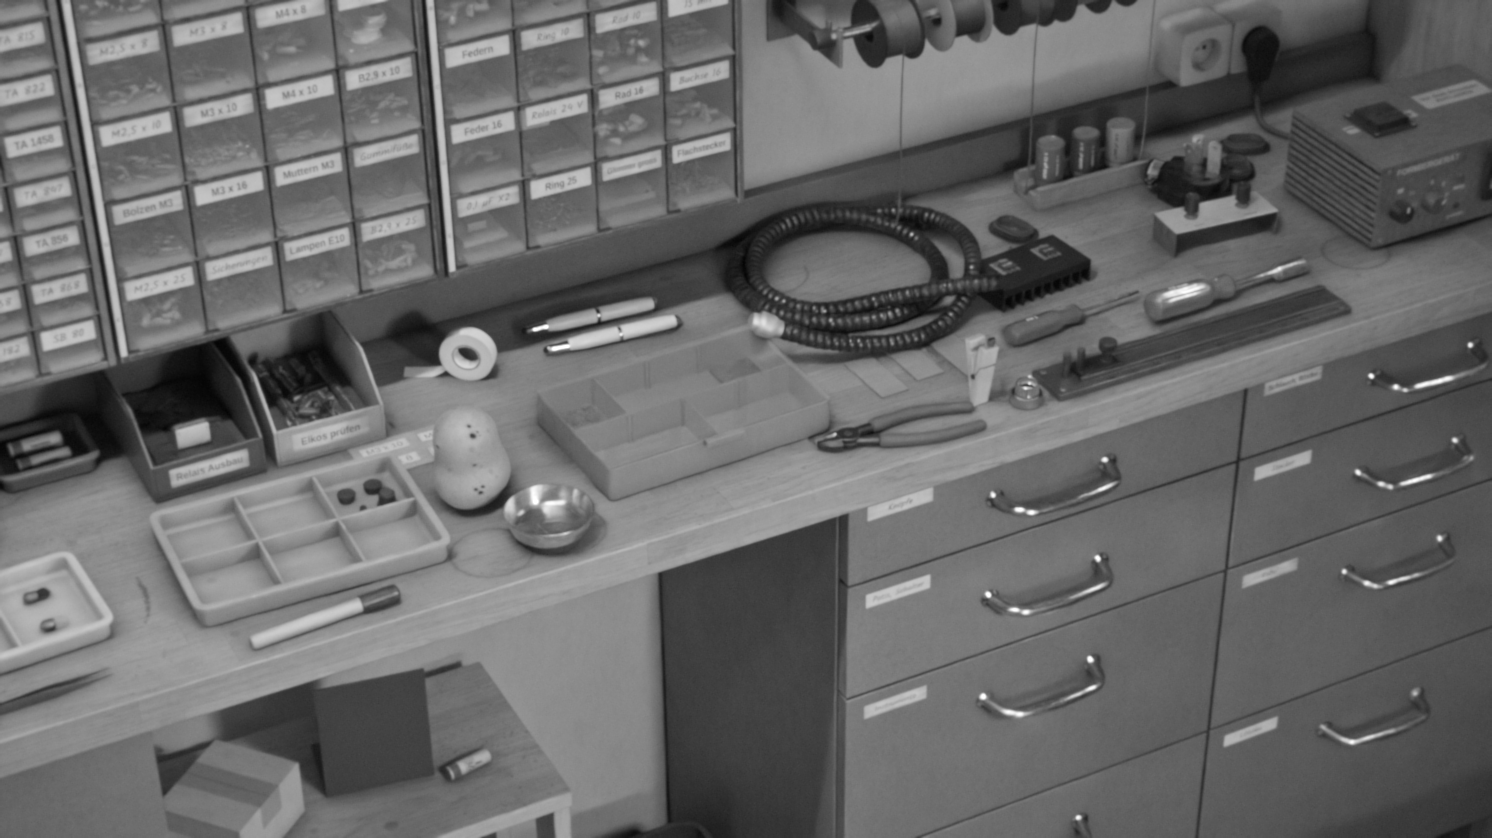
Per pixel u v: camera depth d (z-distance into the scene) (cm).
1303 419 280.9
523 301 278.2
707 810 315.2
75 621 234.7
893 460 254.5
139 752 232.7
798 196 288.2
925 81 290.7
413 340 272.2
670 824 311.3
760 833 301.7
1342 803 318.3
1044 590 275.7
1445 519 300.3
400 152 247.4
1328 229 289.1
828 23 268.1
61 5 225.4
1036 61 296.4
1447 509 299.6
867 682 270.4
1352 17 315.1
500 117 250.5
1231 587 289.1
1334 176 291.5
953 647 273.6
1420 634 308.8
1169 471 275.4
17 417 258.0
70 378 258.5
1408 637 308.0
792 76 282.2
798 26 274.2
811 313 272.6
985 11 272.0
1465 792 329.0
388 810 277.4
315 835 274.4
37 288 237.3
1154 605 284.8
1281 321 272.3
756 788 298.9
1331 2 312.3
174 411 258.4
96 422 260.5
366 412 255.2
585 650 309.2
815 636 272.3
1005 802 289.7
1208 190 290.5
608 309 274.2
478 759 281.8
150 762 233.8
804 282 280.9
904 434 255.9
